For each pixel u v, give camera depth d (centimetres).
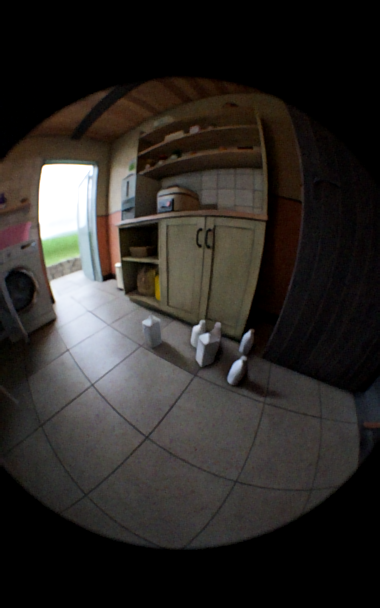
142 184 79.2
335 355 43.7
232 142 49.3
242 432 41.2
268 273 95.8
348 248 25.9
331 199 21.4
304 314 52.1
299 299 51.7
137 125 62.5
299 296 51.2
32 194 56.5
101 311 124.1
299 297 51.4
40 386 47.1
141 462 30.7
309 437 28.4
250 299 71.2
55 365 63.1
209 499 17.3
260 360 76.5
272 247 85.2
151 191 89.5
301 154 17.1
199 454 34.8
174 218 73.3
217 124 40.5
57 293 170.5
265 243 86.9
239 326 81.9
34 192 57.3
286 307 57.5
